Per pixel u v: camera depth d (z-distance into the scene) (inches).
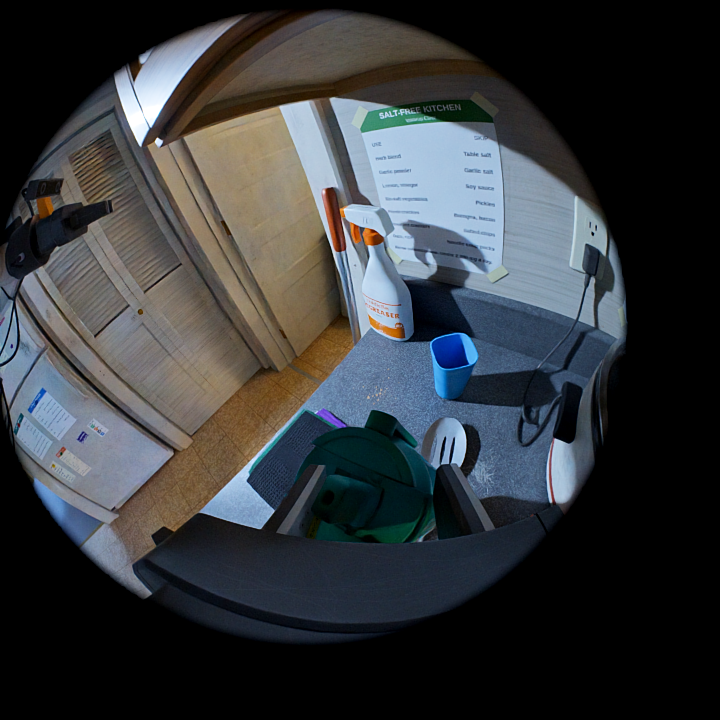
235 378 70.61
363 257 20.85
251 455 55.43
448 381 13.12
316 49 5.16
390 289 17.06
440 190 12.86
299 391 65.35
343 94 11.78
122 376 48.05
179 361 57.52
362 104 11.79
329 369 67.47
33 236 7.91
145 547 39.94
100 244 38.36
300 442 15.35
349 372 19.45
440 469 3.47
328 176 17.00
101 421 43.00
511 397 12.95
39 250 8.73
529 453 9.95
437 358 14.87
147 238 45.58
